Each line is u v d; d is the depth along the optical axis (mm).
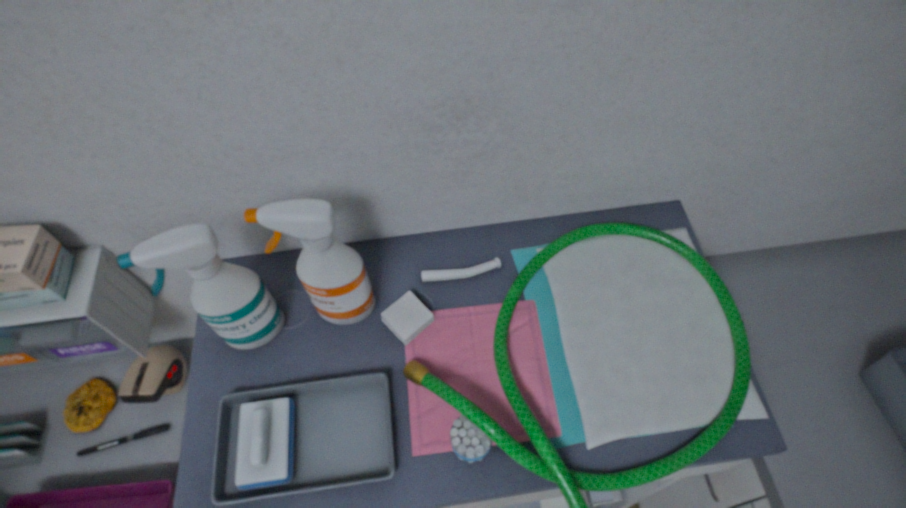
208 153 621
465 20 524
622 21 551
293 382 697
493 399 680
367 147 649
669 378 690
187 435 664
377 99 590
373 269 781
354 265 646
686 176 791
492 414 670
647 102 653
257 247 787
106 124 566
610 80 615
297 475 637
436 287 764
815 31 598
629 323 730
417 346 718
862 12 585
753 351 915
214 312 626
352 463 643
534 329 728
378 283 769
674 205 831
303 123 603
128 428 904
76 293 690
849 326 935
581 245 795
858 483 807
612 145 710
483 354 710
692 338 718
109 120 563
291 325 738
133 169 625
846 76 664
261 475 613
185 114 570
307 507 620
